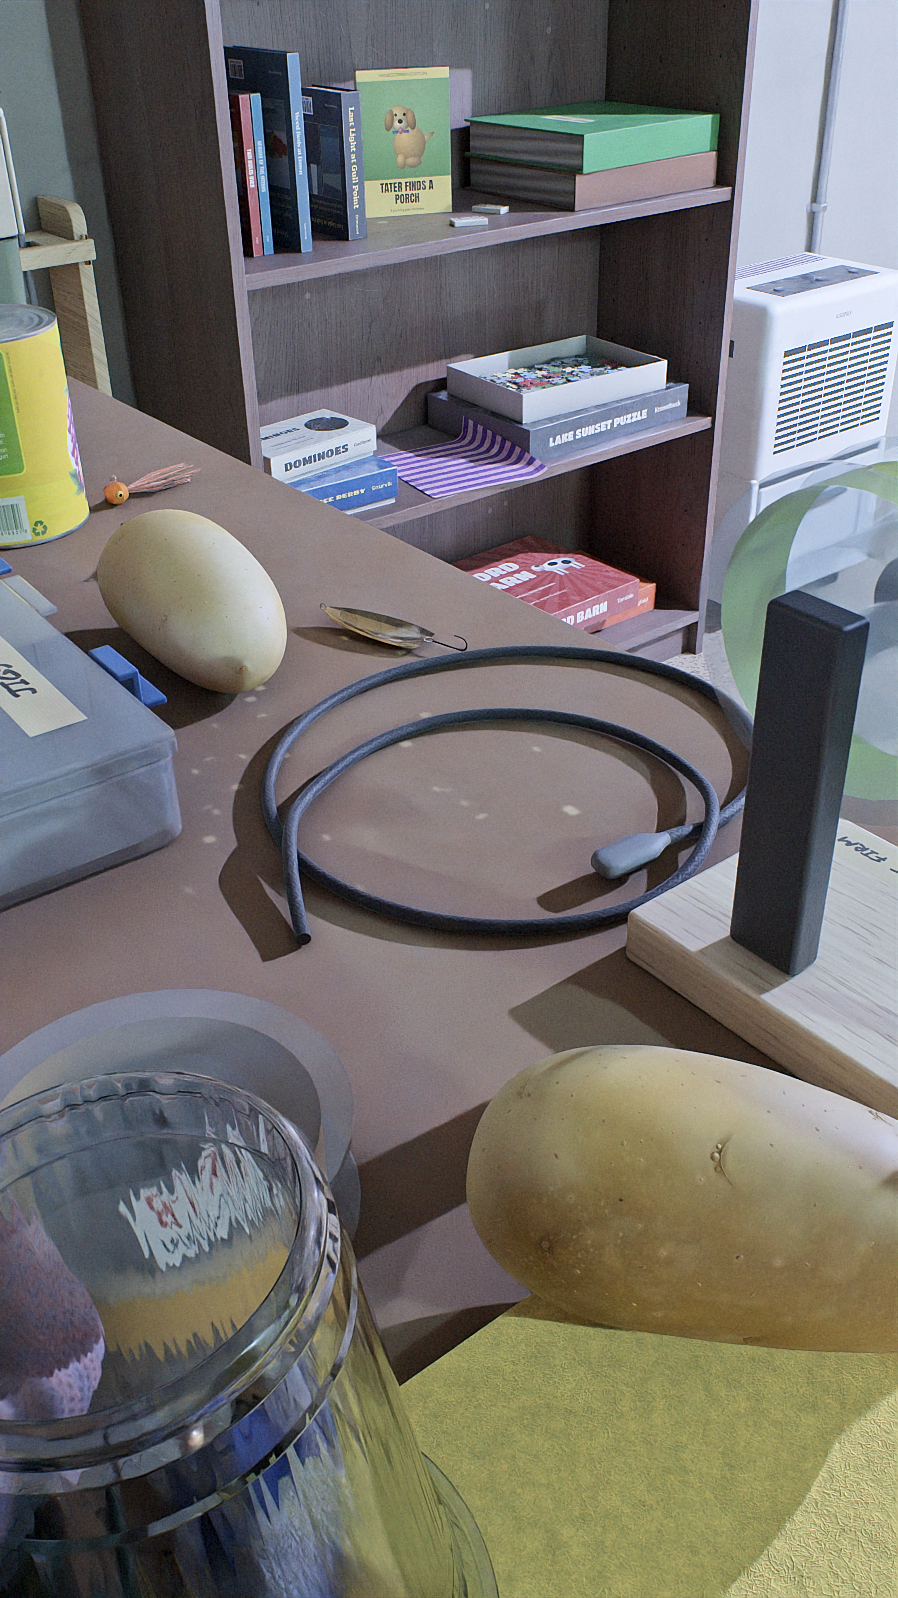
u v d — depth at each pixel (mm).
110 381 1958
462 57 2053
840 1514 272
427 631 605
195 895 452
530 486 2506
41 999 411
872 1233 269
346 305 2107
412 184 1949
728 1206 270
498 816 488
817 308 2347
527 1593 260
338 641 605
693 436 2355
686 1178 271
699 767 513
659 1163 272
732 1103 280
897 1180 273
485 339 2301
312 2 1875
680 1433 287
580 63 2188
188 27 1540
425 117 1909
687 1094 280
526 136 1999
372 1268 328
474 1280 325
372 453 2011
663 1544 268
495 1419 290
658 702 555
